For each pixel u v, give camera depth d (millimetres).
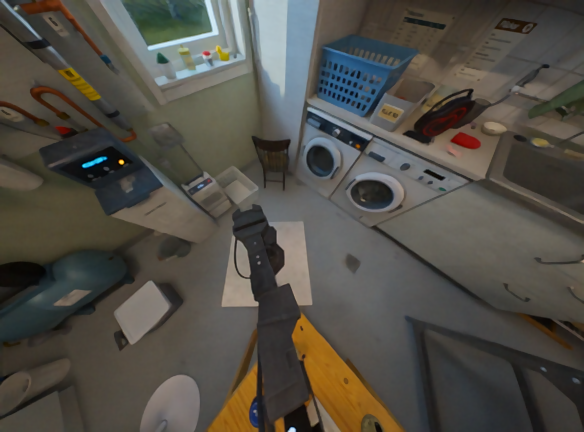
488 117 838
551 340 1066
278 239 772
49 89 553
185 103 946
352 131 918
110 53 637
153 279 1249
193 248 1375
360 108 848
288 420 140
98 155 634
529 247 709
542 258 701
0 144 597
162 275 1263
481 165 682
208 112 1080
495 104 734
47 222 861
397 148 820
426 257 1193
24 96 568
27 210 776
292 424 136
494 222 739
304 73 878
